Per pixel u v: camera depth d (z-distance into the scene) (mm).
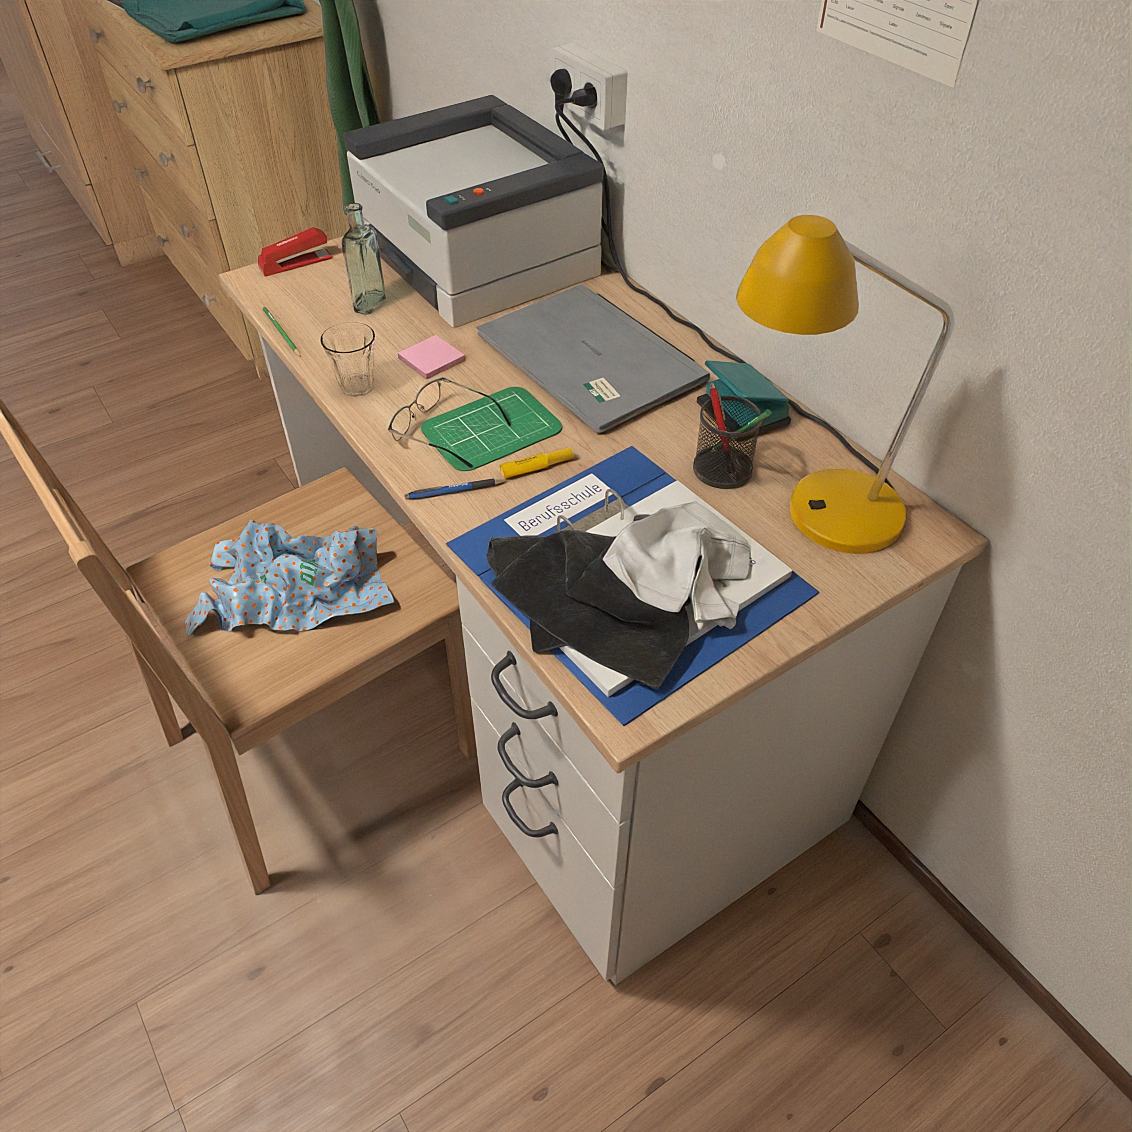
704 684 1103
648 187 1561
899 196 1161
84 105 2804
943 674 1450
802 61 1199
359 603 1562
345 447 2083
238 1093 1484
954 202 1101
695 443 1392
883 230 1202
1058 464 1129
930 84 1065
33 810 1812
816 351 1392
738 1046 1530
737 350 1543
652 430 1413
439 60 1962
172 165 2452
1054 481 1144
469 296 1569
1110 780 1261
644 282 1681
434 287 1584
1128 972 1380
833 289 971
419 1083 1494
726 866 1533
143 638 1195
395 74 2154
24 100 3355
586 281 1692
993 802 1475
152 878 1721
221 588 1508
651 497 1292
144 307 2985
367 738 1921
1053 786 1353
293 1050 1526
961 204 1095
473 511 1296
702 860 1443
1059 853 1399
